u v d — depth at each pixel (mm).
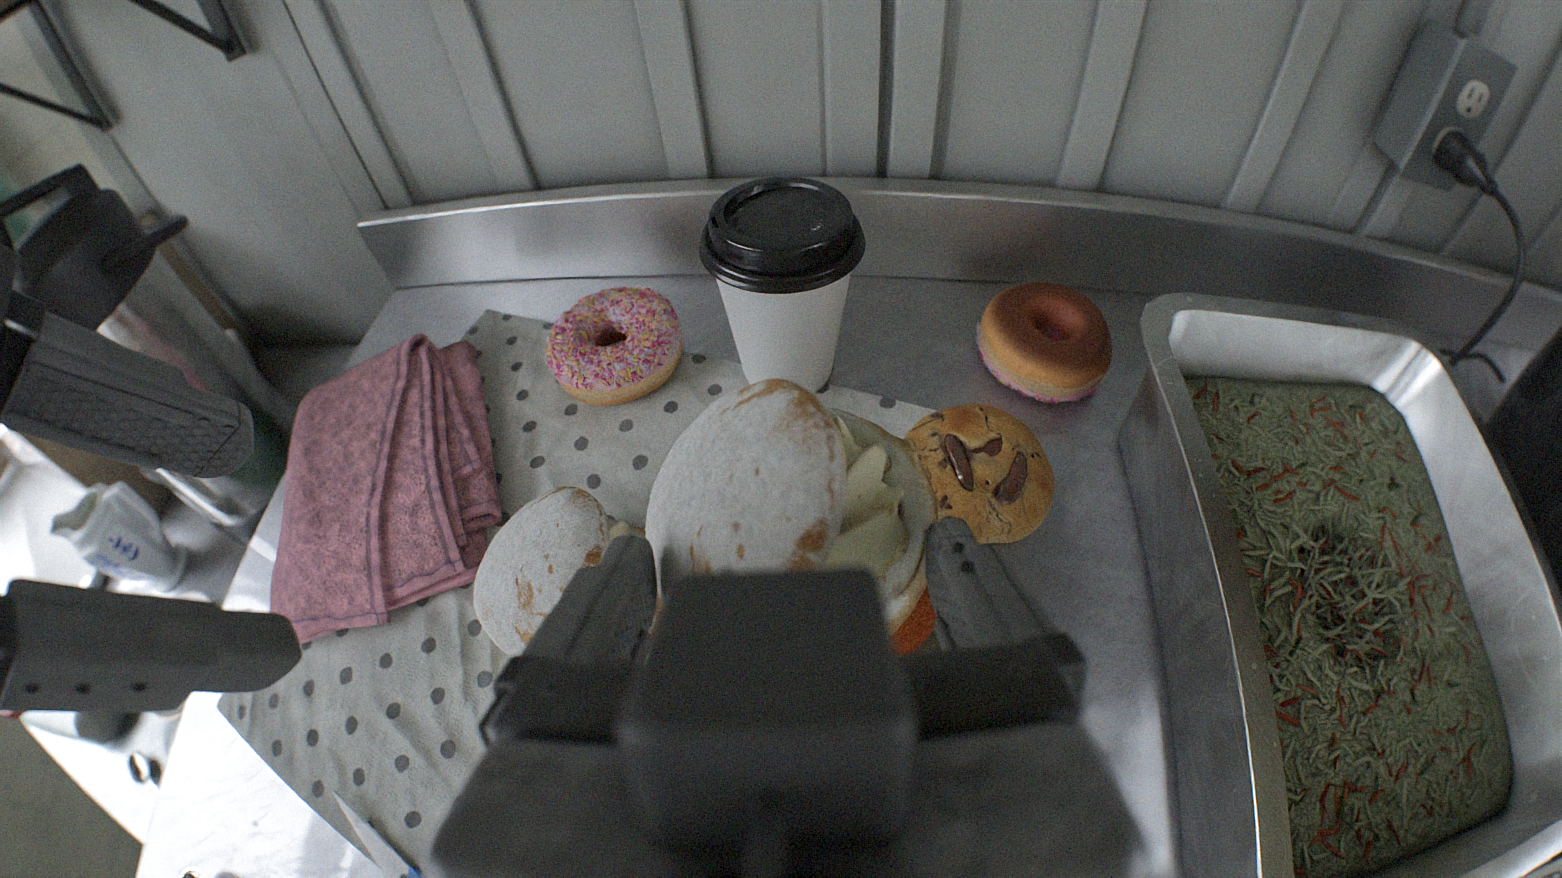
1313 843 145
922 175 401
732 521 164
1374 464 248
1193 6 264
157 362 112
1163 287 412
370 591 305
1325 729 174
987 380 383
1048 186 396
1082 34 301
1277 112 294
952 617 146
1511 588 161
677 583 85
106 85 338
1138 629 271
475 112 389
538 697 90
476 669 292
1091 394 367
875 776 55
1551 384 190
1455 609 190
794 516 155
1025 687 82
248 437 139
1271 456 264
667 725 56
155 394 108
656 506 200
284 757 257
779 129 394
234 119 390
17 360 74
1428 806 137
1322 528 245
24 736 540
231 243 520
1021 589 127
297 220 491
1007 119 360
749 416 177
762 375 369
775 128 393
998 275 434
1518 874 74
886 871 54
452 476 350
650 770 56
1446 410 225
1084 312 362
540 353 437
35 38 271
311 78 365
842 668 62
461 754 263
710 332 433
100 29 289
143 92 353
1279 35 257
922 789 65
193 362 361
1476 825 121
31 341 75
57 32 268
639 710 57
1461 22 174
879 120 383
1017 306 370
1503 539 172
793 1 318
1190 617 229
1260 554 231
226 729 266
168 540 439
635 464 367
